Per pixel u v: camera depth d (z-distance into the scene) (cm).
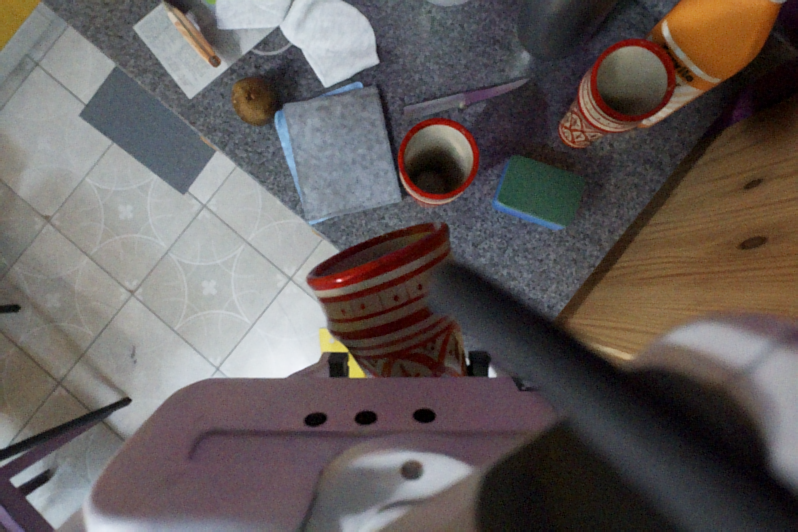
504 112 46.8
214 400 14.0
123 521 9.1
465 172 38.2
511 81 46.9
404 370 17.4
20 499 102.8
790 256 28.9
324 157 46.5
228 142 47.8
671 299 37.5
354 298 16.0
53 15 147.5
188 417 13.0
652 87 37.0
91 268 145.4
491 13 47.2
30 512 102.2
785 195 34.0
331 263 21.2
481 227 46.5
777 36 39.3
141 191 145.7
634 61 37.0
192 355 143.2
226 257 143.9
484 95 46.3
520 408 13.1
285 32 47.4
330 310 17.2
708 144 54.7
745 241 34.3
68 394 144.3
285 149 47.1
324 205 46.4
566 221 43.0
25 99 148.2
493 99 46.9
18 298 145.9
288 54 47.9
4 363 145.3
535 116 46.7
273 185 47.5
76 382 144.3
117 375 143.9
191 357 143.2
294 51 47.9
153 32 48.4
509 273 46.2
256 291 143.2
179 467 10.6
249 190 144.5
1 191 147.4
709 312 32.0
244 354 142.6
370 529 9.5
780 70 43.5
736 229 36.5
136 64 48.5
